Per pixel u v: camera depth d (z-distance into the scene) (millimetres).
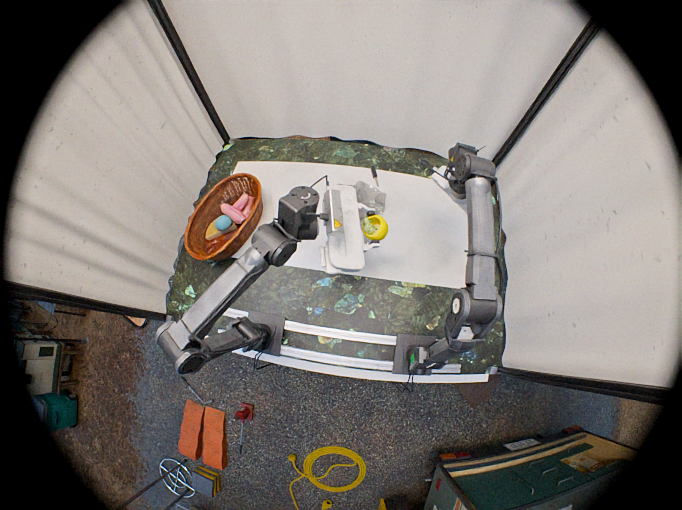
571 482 555
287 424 1426
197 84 622
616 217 307
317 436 1403
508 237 857
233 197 877
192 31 426
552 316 513
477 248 365
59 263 296
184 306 780
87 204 364
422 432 1407
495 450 1035
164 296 779
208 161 941
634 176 241
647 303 212
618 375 242
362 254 495
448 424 1418
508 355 696
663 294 180
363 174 945
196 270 823
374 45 529
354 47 550
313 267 829
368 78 672
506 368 643
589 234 402
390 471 1305
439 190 929
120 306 497
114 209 469
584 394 1374
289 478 1272
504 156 824
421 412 1458
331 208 420
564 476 621
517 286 733
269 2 377
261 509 1143
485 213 373
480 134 804
